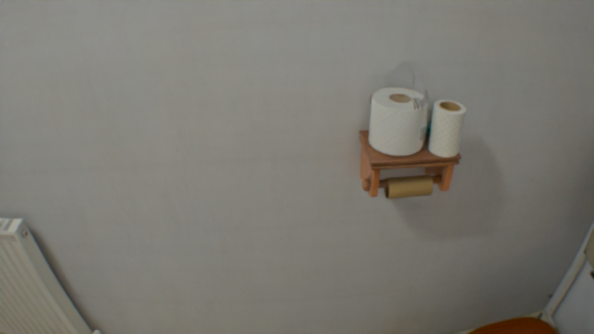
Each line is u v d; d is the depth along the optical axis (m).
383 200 0.963
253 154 0.870
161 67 0.748
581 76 0.798
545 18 0.718
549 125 0.873
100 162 0.856
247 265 1.059
